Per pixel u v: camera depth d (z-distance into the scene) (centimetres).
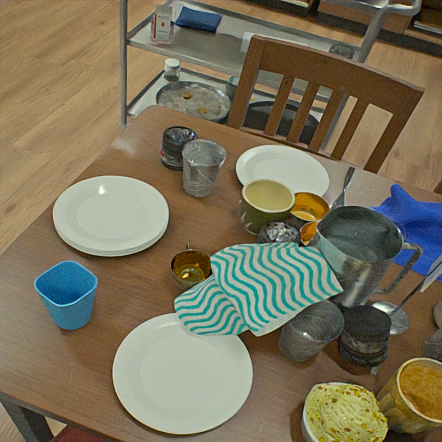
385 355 67.2
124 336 68.0
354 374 69.3
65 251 76.4
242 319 61.8
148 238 77.0
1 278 71.5
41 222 79.6
